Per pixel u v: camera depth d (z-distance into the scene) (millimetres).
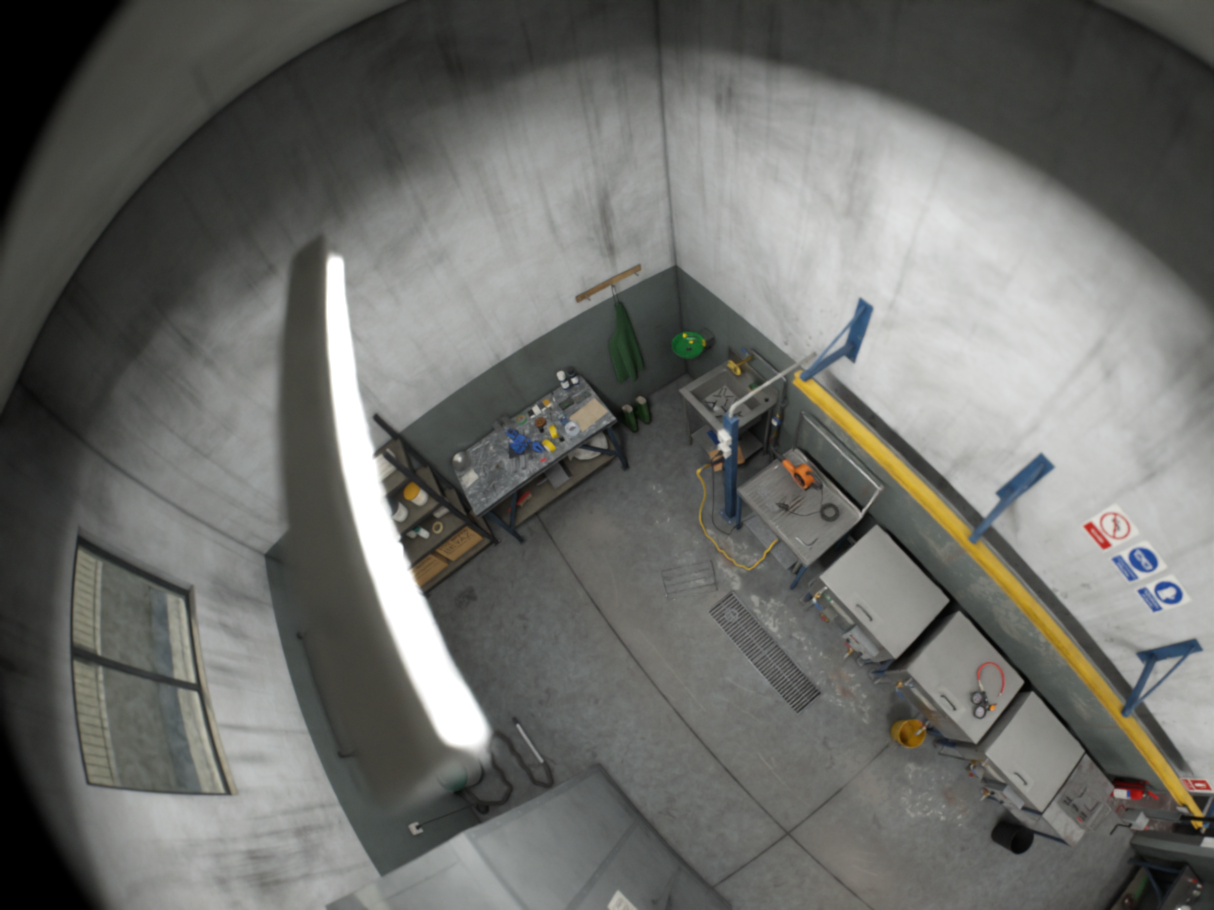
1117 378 1291
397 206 1665
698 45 1701
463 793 2810
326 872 1007
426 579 3535
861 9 1044
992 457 2108
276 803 1044
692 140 2331
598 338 3616
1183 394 1070
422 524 3322
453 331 2550
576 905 1323
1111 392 1345
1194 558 1277
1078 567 1946
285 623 2081
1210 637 1293
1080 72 709
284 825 988
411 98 1262
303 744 1567
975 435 2126
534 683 3361
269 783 1093
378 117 1212
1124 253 1006
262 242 1148
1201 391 998
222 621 1421
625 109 2146
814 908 2540
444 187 1794
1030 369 1627
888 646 2799
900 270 1883
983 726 2525
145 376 832
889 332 2202
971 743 2700
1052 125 918
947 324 1863
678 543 4014
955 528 2062
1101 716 2272
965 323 1776
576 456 4012
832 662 3572
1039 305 1418
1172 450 1208
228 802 730
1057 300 1338
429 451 3084
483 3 1077
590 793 2503
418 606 3565
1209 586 1239
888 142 1455
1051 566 2124
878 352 2365
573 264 2875
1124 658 1888
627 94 2062
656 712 3330
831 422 3198
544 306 2975
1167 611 1506
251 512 1938
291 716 1618
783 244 2401
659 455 4416
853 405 2859
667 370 4636
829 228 2051
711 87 1891
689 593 3810
